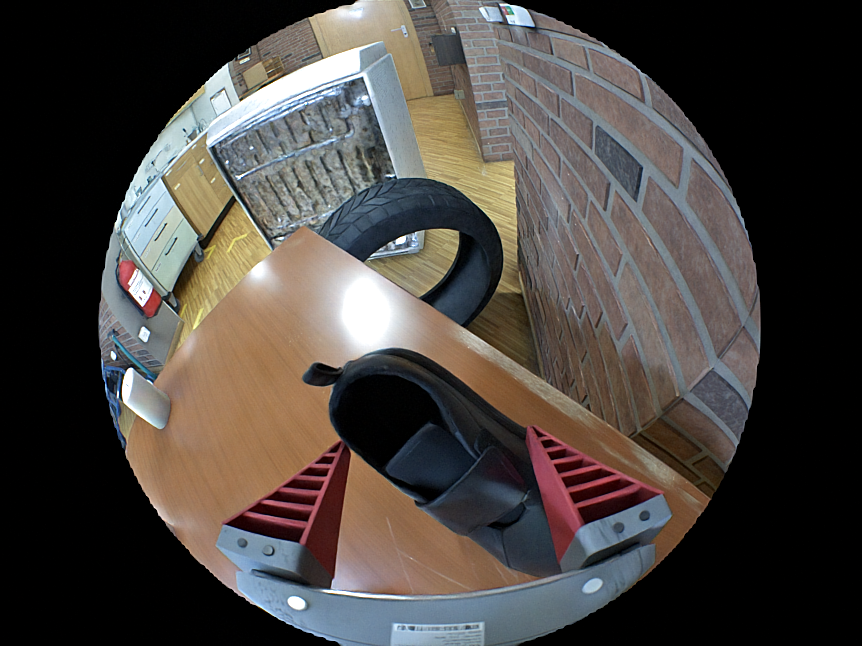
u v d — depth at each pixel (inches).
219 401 12.89
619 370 15.13
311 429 11.25
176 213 65.44
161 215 58.80
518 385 10.61
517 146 30.73
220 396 13.04
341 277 15.48
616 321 14.97
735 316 5.21
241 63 68.77
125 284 40.72
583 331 21.19
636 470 7.91
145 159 51.57
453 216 30.09
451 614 2.00
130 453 12.01
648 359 11.59
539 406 10.03
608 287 15.41
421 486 4.95
